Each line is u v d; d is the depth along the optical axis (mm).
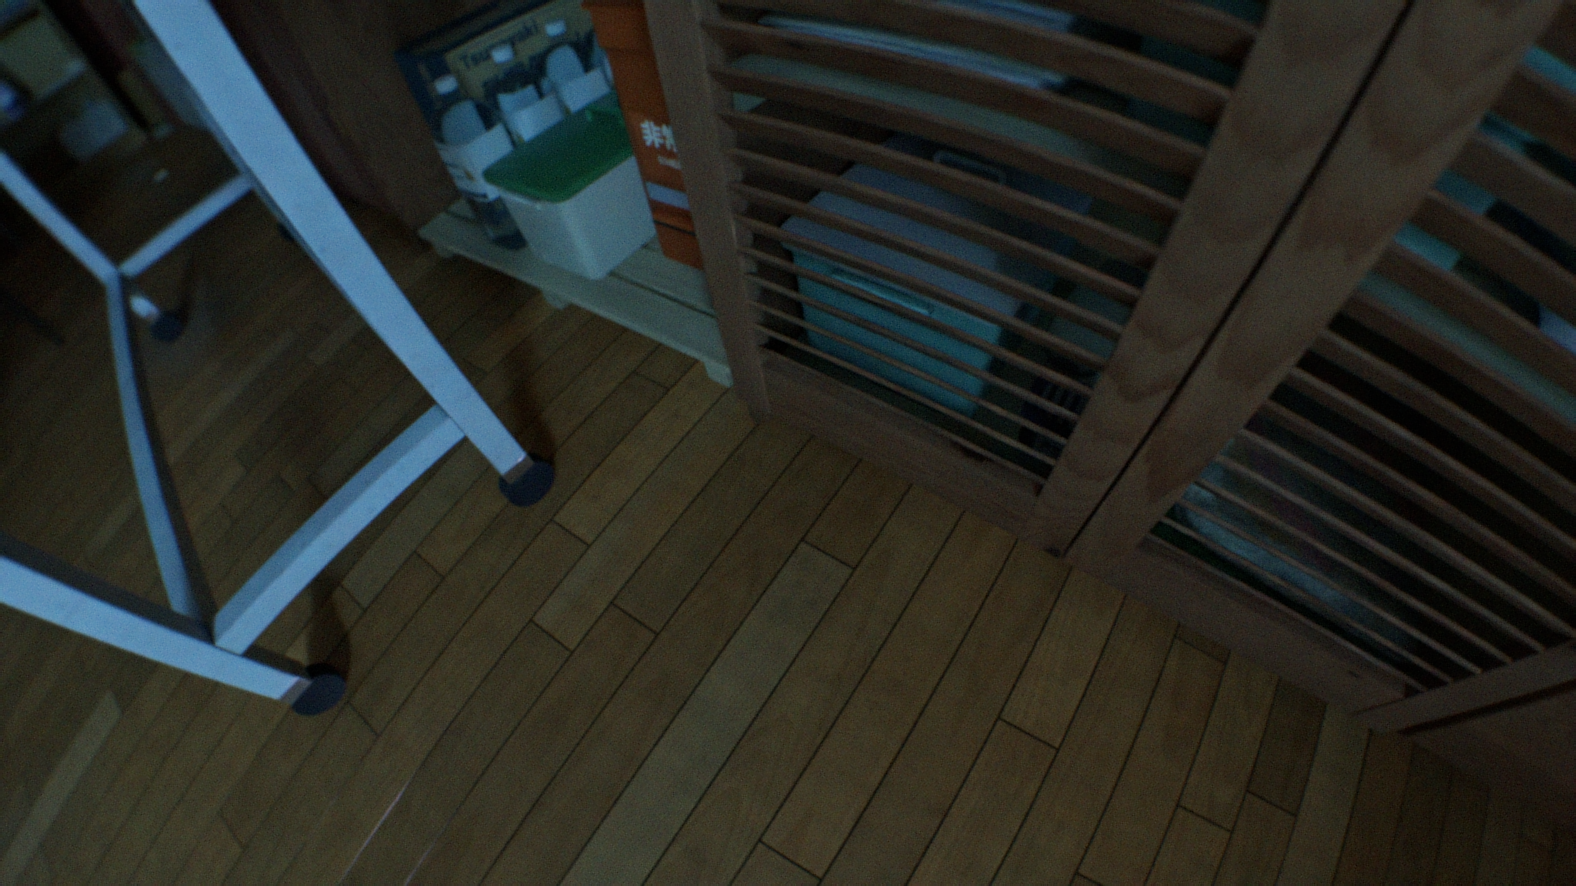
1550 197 163
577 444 783
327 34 624
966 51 337
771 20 368
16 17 920
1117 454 453
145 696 584
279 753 570
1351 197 219
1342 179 216
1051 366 735
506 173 732
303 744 579
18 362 951
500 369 850
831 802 585
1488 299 211
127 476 760
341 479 756
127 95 1574
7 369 941
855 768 602
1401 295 294
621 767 594
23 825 467
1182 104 240
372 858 528
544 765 591
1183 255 296
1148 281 322
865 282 556
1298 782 586
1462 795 565
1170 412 390
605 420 802
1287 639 509
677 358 855
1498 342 230
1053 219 330
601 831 563
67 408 852
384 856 530
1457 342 278
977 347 460
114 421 826
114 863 474
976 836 570
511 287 941
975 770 601
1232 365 333
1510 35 131
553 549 710
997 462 578
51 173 1344
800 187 582
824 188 407
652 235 910
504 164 746
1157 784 592
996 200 342
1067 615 681
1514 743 414
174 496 530
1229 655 658
